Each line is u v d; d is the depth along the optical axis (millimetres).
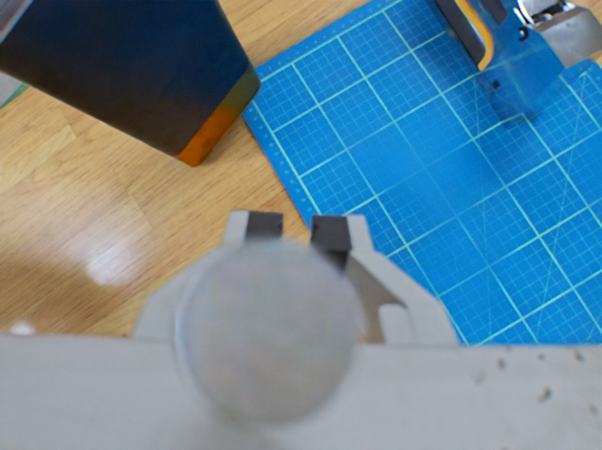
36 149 329
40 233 319
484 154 287
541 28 211
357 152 297
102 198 317
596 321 264
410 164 291
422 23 305
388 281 72
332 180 296
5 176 329
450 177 287
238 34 324
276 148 303
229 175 308
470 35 288
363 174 294
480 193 283
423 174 289
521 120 282
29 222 321
